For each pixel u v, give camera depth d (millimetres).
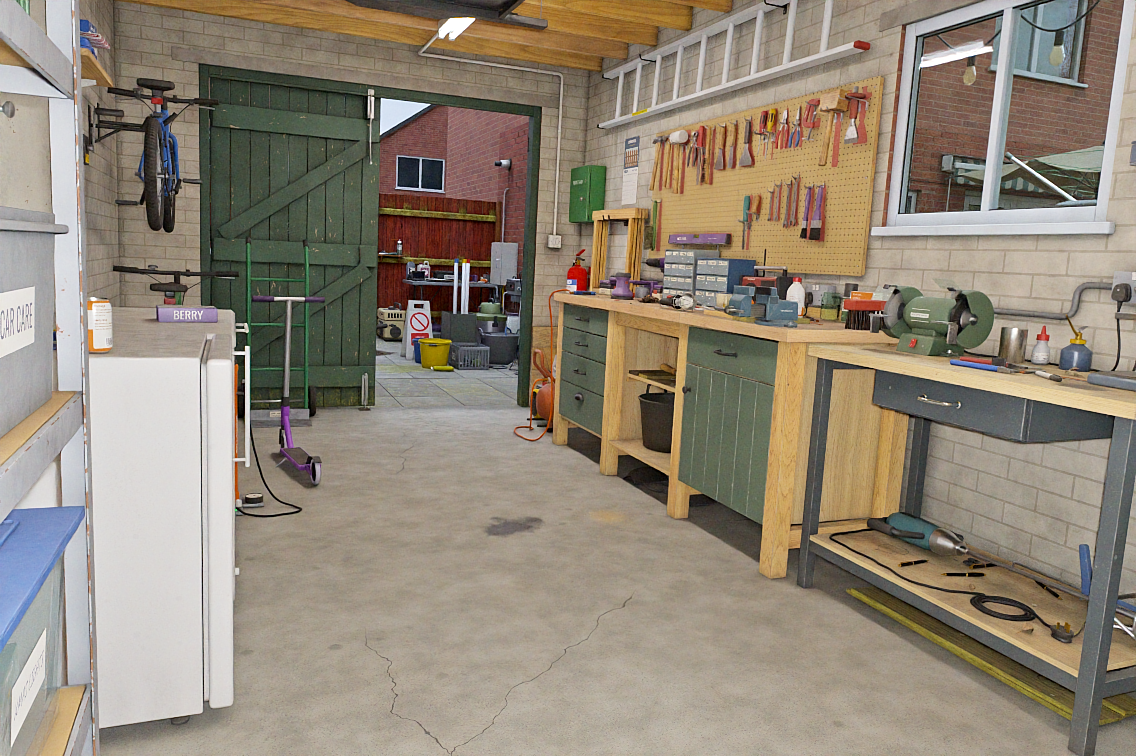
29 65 957
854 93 3207
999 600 2312
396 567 2848
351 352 5560
